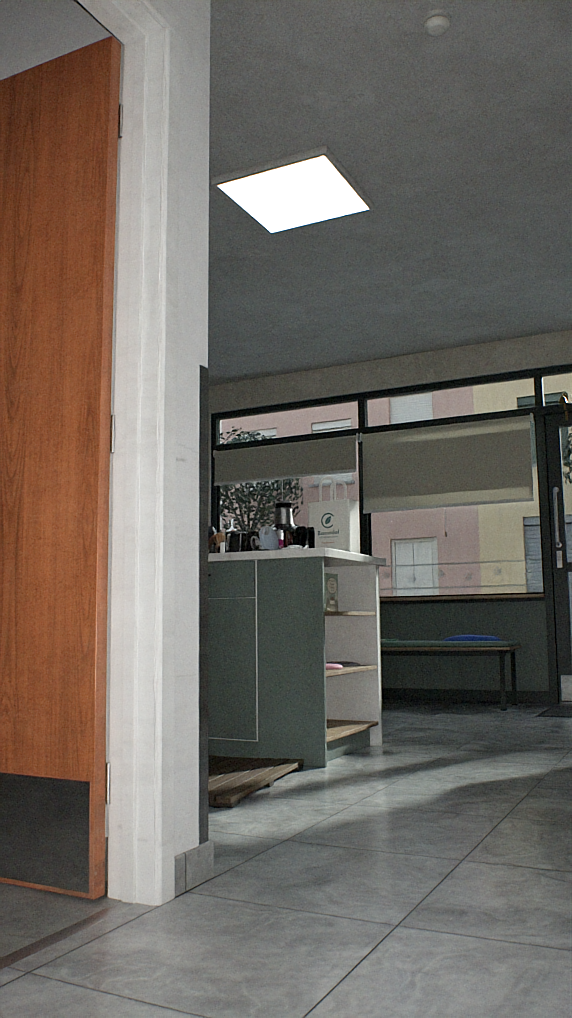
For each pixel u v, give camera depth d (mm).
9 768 1919
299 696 3534
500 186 4011
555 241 4607
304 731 3505
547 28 2899
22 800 1890
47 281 2043
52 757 1867
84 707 1844
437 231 4488
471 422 6272
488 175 3910
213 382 7316
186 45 2132
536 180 3953
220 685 3693
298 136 3582
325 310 5639
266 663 3623
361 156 3745
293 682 3554
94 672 1843
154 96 2023
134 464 1902
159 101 2013
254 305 5536
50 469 1966
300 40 2967
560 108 3376
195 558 2009
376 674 4069
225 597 3735
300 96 3300
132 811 1798
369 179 3946
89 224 2004
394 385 6624
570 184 3988
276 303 5506
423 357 6539
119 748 1846
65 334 1996
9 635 1964
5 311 2095
